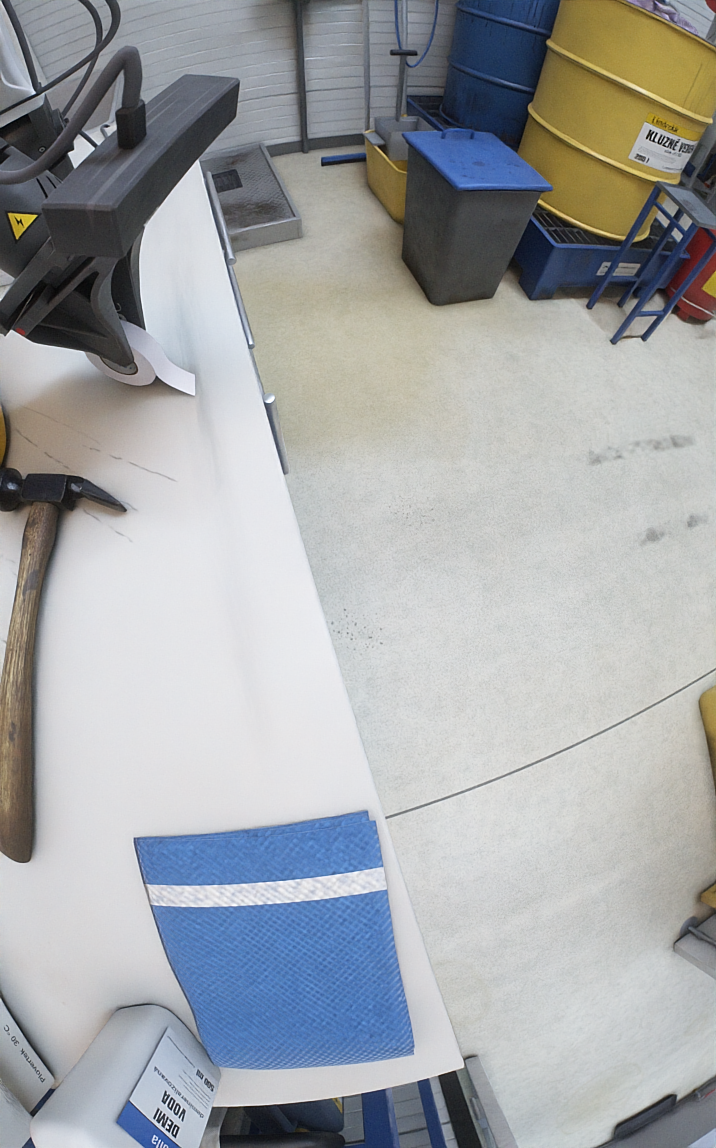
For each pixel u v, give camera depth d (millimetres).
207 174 486
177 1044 189
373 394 1324
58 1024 205
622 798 1068
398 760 1105
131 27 765
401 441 1289
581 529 1236
